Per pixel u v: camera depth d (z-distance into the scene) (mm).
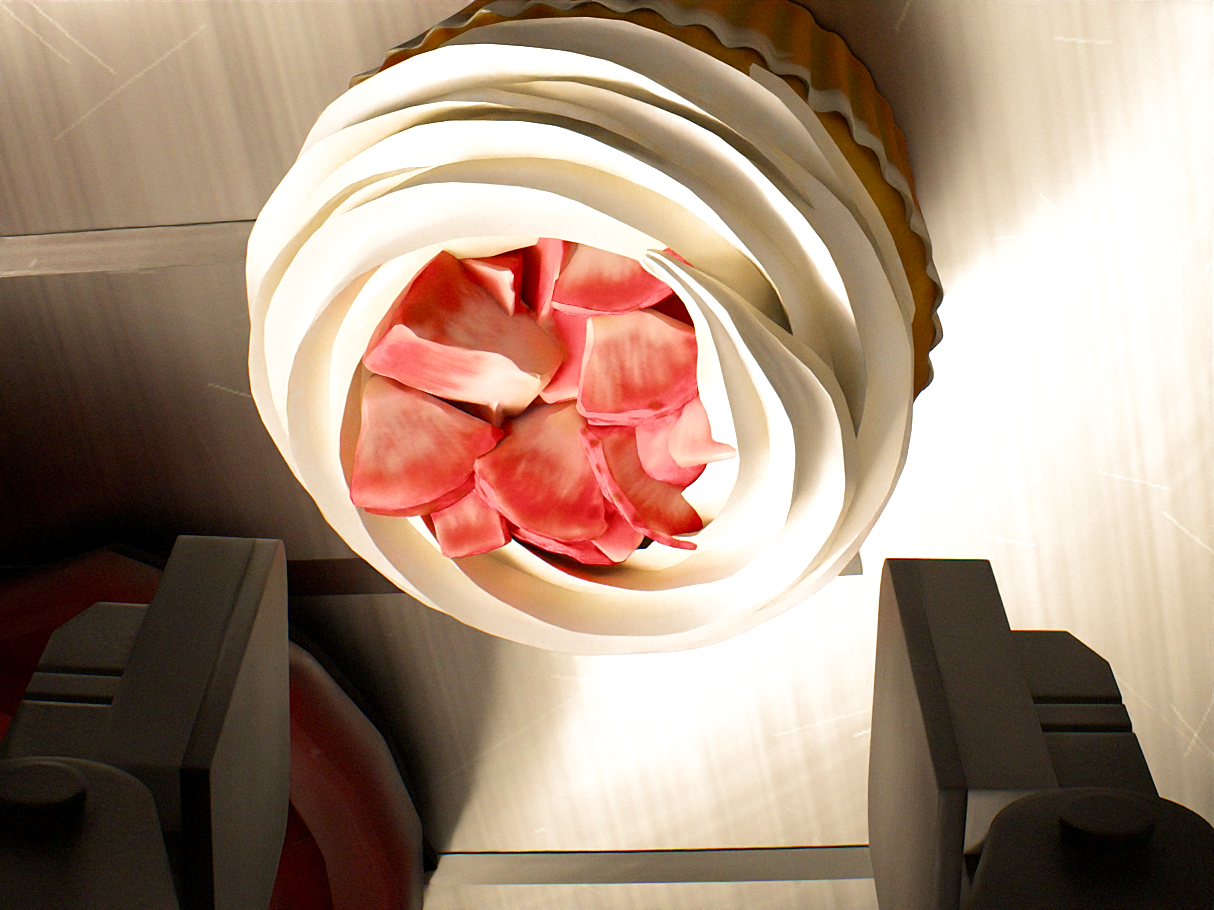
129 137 310
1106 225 296
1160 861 142
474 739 337
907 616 175
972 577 182
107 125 310
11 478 332
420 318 255
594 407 255
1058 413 306
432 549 273
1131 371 303
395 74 264
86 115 310
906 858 166
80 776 142
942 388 307
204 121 308
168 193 312
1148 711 321
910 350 263
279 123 306
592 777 336
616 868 341
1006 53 290
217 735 154
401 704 336
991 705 163
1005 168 295
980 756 156
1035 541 313
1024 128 293
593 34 261
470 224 256
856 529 268
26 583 326
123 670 170
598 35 261
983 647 171
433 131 257
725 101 260
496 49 259
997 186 296
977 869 141
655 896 343
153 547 332
